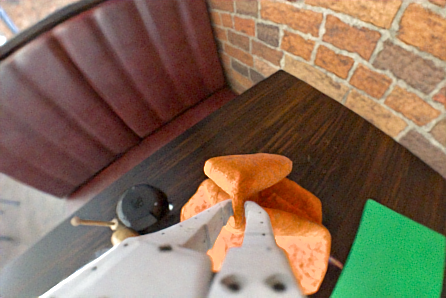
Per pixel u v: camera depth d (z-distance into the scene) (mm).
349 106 375
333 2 256
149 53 500
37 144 293
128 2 363
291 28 377
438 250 131
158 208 214
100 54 374
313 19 314
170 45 542
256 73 635
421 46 176
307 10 311
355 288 133
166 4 450
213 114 376
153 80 560
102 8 316
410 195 212
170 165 288
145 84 543
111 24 358
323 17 293
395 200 213
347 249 177
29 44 203
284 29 396
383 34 219
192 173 278
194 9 530
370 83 295
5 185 674
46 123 305
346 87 352
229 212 89
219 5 540
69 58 314
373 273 141
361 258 161
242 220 86
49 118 310
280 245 176
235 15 510
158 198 227
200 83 739
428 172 234
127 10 372
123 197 203
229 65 782
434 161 233
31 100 249
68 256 139
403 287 114
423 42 170
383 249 162
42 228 559
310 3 294
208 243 61
